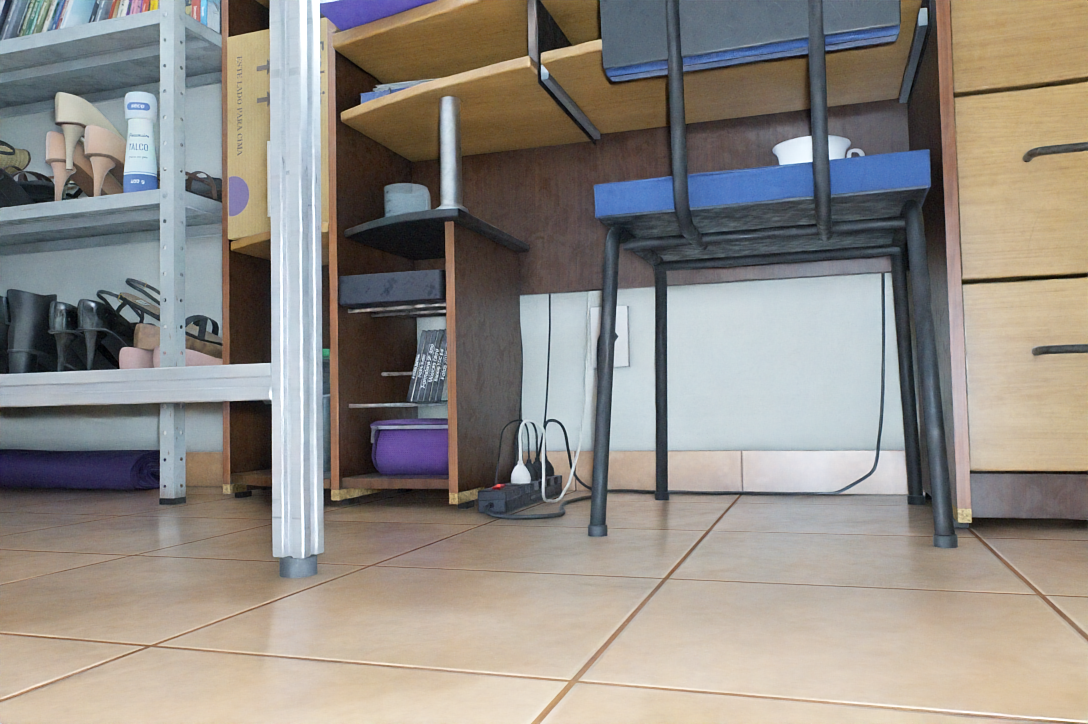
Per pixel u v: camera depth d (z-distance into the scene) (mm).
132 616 725
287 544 887
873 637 616
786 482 1577
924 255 1044
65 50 1829
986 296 1105
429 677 545
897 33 1022
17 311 1765
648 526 1192
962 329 1093
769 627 649
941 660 559
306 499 881
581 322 1720
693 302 1652
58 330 1732
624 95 1442
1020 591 751
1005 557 911
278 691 524
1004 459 1092
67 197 1999
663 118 1562
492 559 960
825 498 1485
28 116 2197
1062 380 1075
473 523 1258
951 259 1101
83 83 2013
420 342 1471
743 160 1598
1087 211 1074
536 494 1501
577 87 1401
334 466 1505
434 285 1437
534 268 1718
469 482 1451
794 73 1360
